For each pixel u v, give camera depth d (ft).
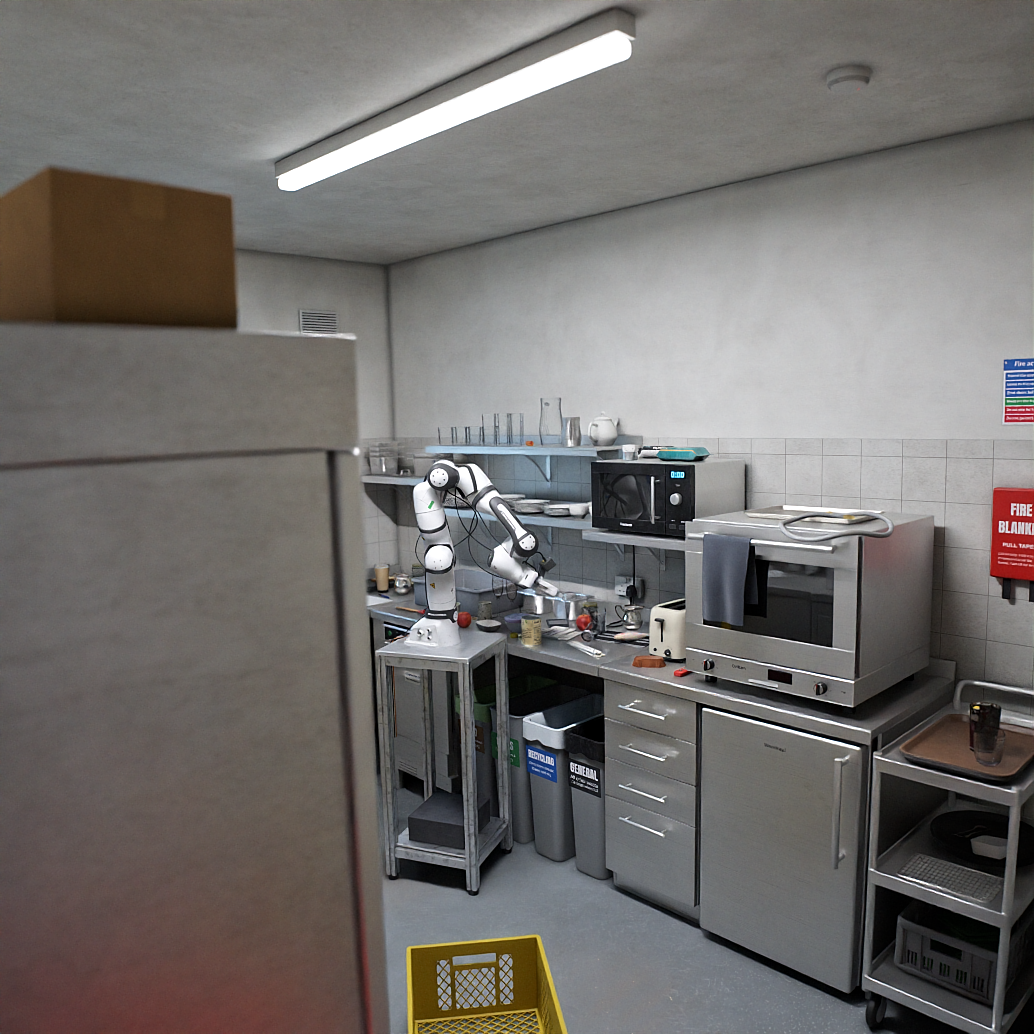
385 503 16.855
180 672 3.881
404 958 9.662
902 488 9.884
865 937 8.173
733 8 6.134
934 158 9.252
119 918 3.745
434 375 15.811
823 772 8.567
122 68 6.847
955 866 8.062
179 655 3.873
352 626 4.496
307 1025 4.447
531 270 13.810
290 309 15.208
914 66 7.200
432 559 10.870
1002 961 7.243
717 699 9.414
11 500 3.361
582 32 6.335
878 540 8.521
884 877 7.969
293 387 4.177
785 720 8.829
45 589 3.468
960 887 7.693
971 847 8.427
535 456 14.136
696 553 9.556
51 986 3.555
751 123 8.708
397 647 11.189
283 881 4.304
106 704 3.663
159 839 3.854
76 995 3.629
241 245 14.165
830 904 8.629
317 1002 4.482
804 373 10.634
